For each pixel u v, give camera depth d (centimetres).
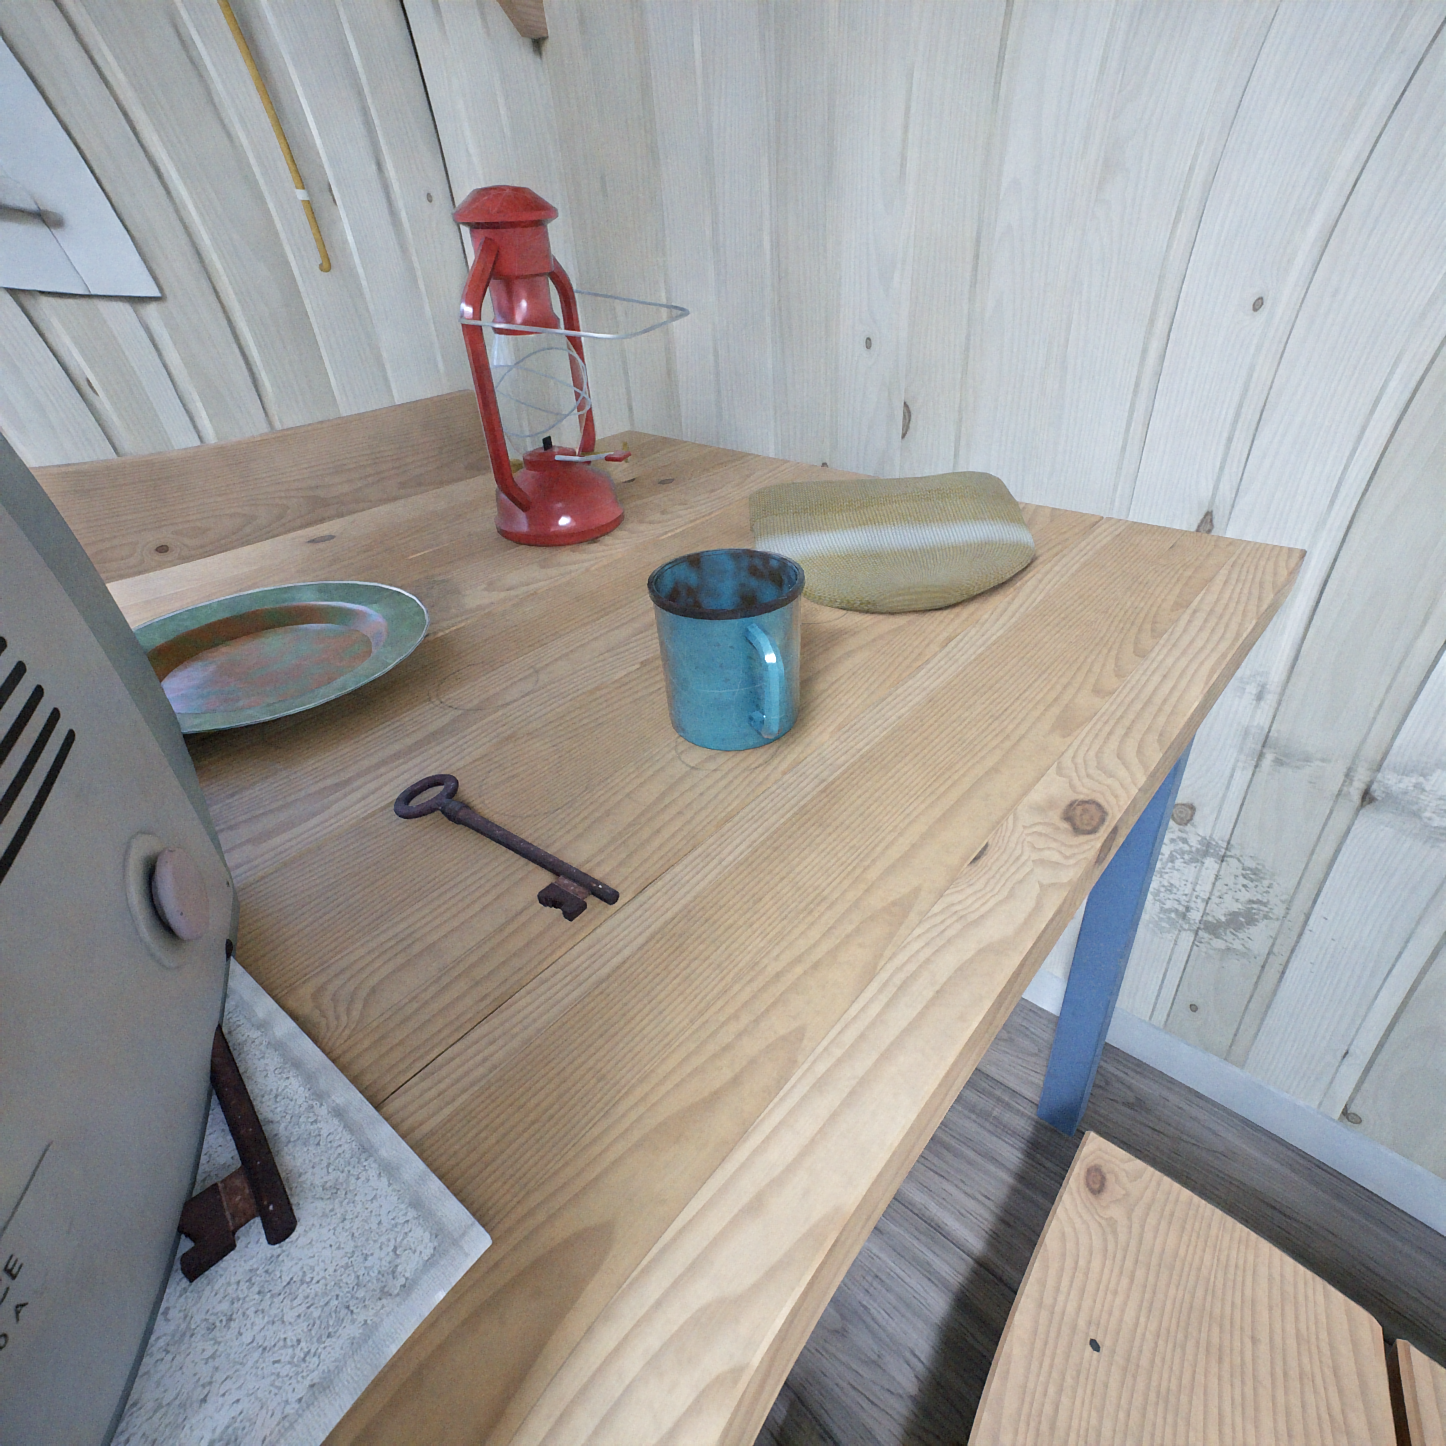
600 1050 31.1
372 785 45.7
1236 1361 49.2
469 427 133.2
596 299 113.9
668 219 100.9
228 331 107.4
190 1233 26.0
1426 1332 91.0
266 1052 31.4
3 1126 20.3
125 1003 25.5
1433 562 69.6
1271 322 69.5
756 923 35.9
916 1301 89.6
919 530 67.5
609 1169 27.4
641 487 87.8
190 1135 27.6
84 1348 22.3
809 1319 25.9
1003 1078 110.0
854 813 41.8
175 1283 25.7
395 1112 29.5
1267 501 74.2
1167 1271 51.9
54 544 31.3
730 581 49.2
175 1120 26.9
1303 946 90.7
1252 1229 95.5
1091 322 76.7
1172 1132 103.5
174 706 52.8
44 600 28.6
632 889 38.0
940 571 60.3
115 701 31.0
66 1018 22.8
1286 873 88.1
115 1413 23.7
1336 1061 94.8
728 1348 23.3
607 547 73.9
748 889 37.7
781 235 92.3
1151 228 71.1
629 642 58.5
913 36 77.0
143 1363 24.5
